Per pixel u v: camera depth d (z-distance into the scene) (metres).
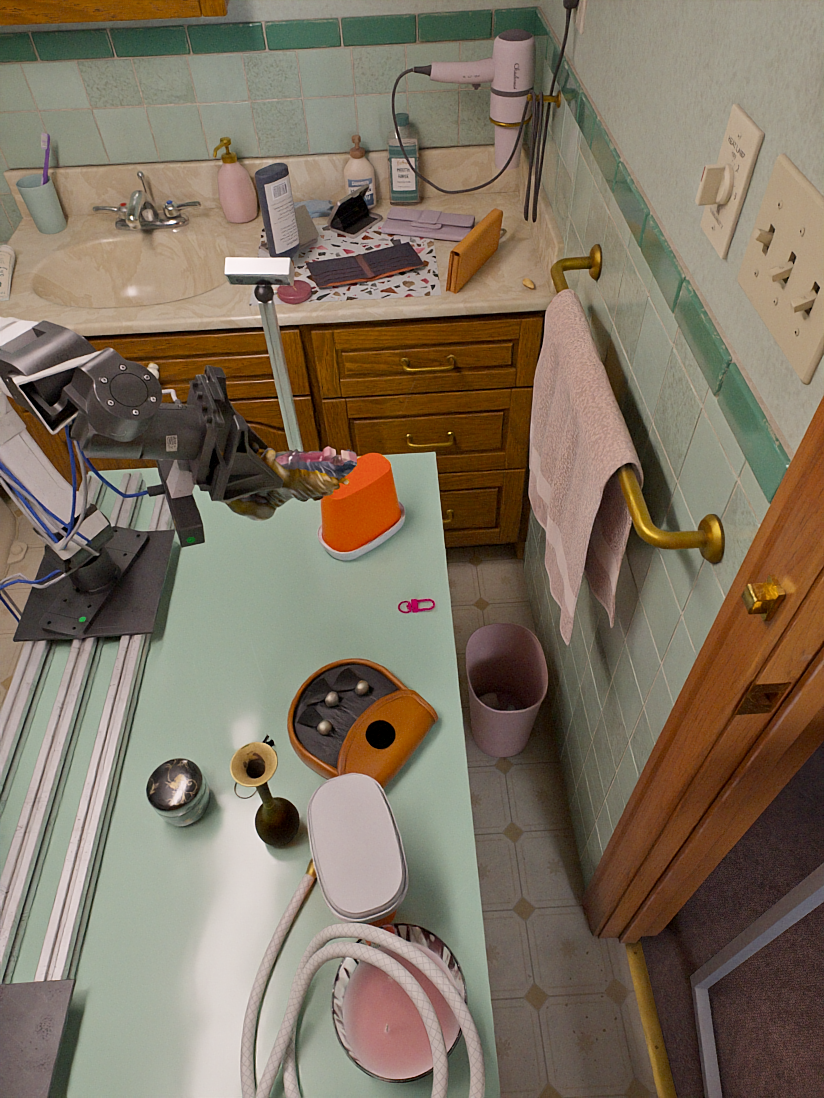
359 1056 0.695
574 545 0.995
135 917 0.838
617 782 1.213
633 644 1.077
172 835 0.896
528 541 1.948
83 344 0.706
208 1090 0.733
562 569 1.099
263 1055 0.750
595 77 1.129
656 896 1.214
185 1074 0.743
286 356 1.498
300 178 1.681
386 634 1.076
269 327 1.070
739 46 0.677
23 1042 0.734
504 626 1.636
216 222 1.678
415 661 1.045
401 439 1.683
